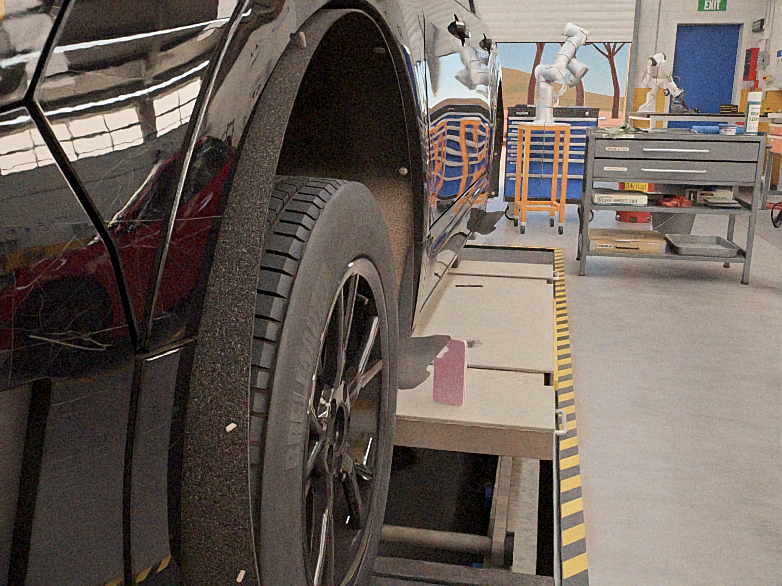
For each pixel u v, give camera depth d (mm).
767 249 5372
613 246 4419
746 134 4158
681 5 10434
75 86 579
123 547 660
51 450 584
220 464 704
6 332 545
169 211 643
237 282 696
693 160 4623
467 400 1746
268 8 766
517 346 2143
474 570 1617
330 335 1098
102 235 602
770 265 4821
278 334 844
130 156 610
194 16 678
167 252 638
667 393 2633
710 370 2870
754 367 2910
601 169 4292
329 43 1177
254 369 832
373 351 1364
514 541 2010
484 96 2925
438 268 1898
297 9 822
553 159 6118
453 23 2083
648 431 2321
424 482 2629
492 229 3412
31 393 597
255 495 811
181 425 682
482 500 2514
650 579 1592
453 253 2297
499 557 1865
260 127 747
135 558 670
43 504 589
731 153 4144
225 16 710
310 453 993
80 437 600
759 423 2392
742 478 2034
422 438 1669
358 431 1384
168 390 659
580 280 4331
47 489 589
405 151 1414
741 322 3522
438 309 2520
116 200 600
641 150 4229
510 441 1632
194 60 670
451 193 2086
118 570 662
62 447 591
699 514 1850
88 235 583
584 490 1958
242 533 721
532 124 5674
